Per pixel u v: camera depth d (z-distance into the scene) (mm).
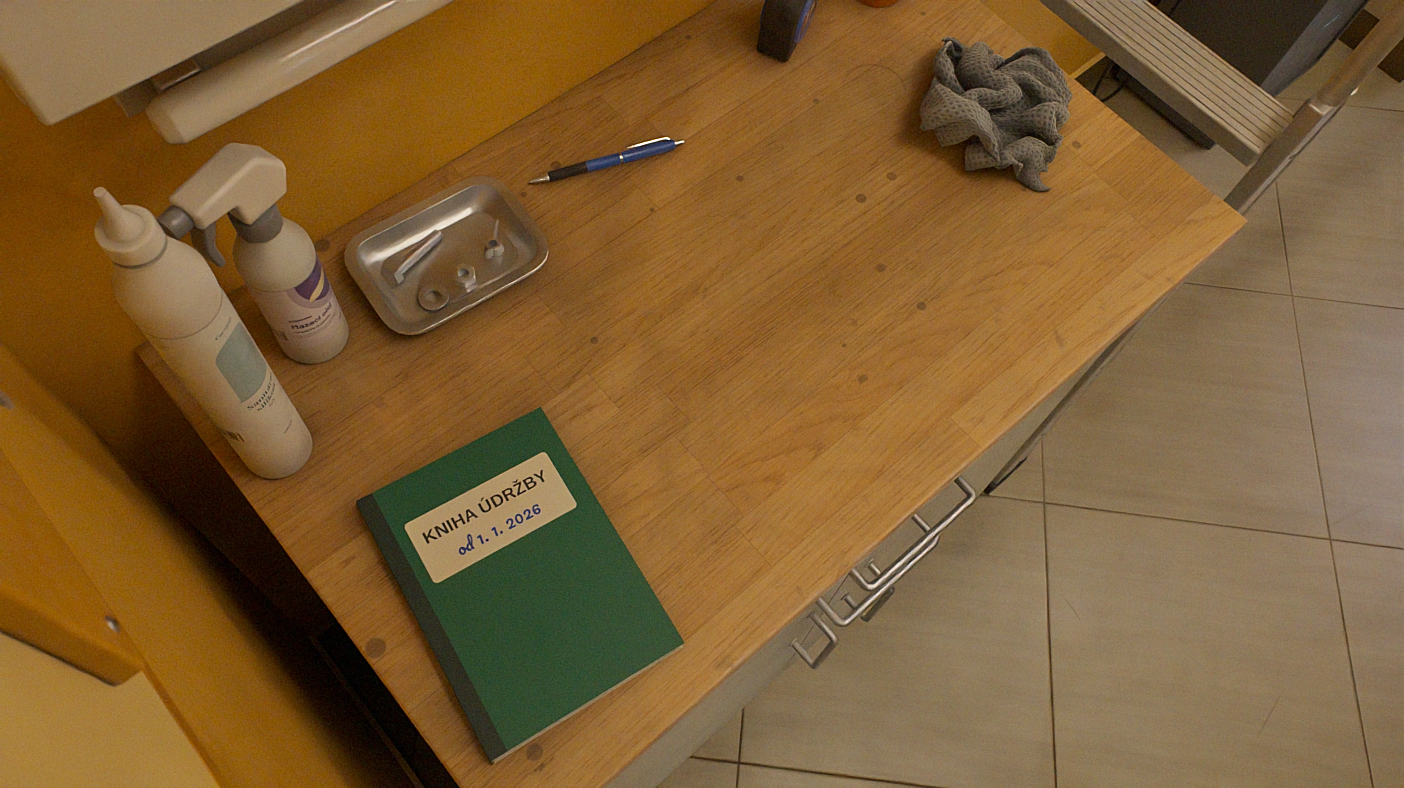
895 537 1175
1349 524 1821
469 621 776
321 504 818
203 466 1049
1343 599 1764
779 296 926
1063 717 1650
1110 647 1701
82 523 558
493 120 961
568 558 801
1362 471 1865
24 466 525
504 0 860
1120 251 971
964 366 910
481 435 852
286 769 605
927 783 1594
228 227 836
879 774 1594
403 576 786
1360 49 932
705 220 954
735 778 1577
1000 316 933
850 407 886
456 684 757
